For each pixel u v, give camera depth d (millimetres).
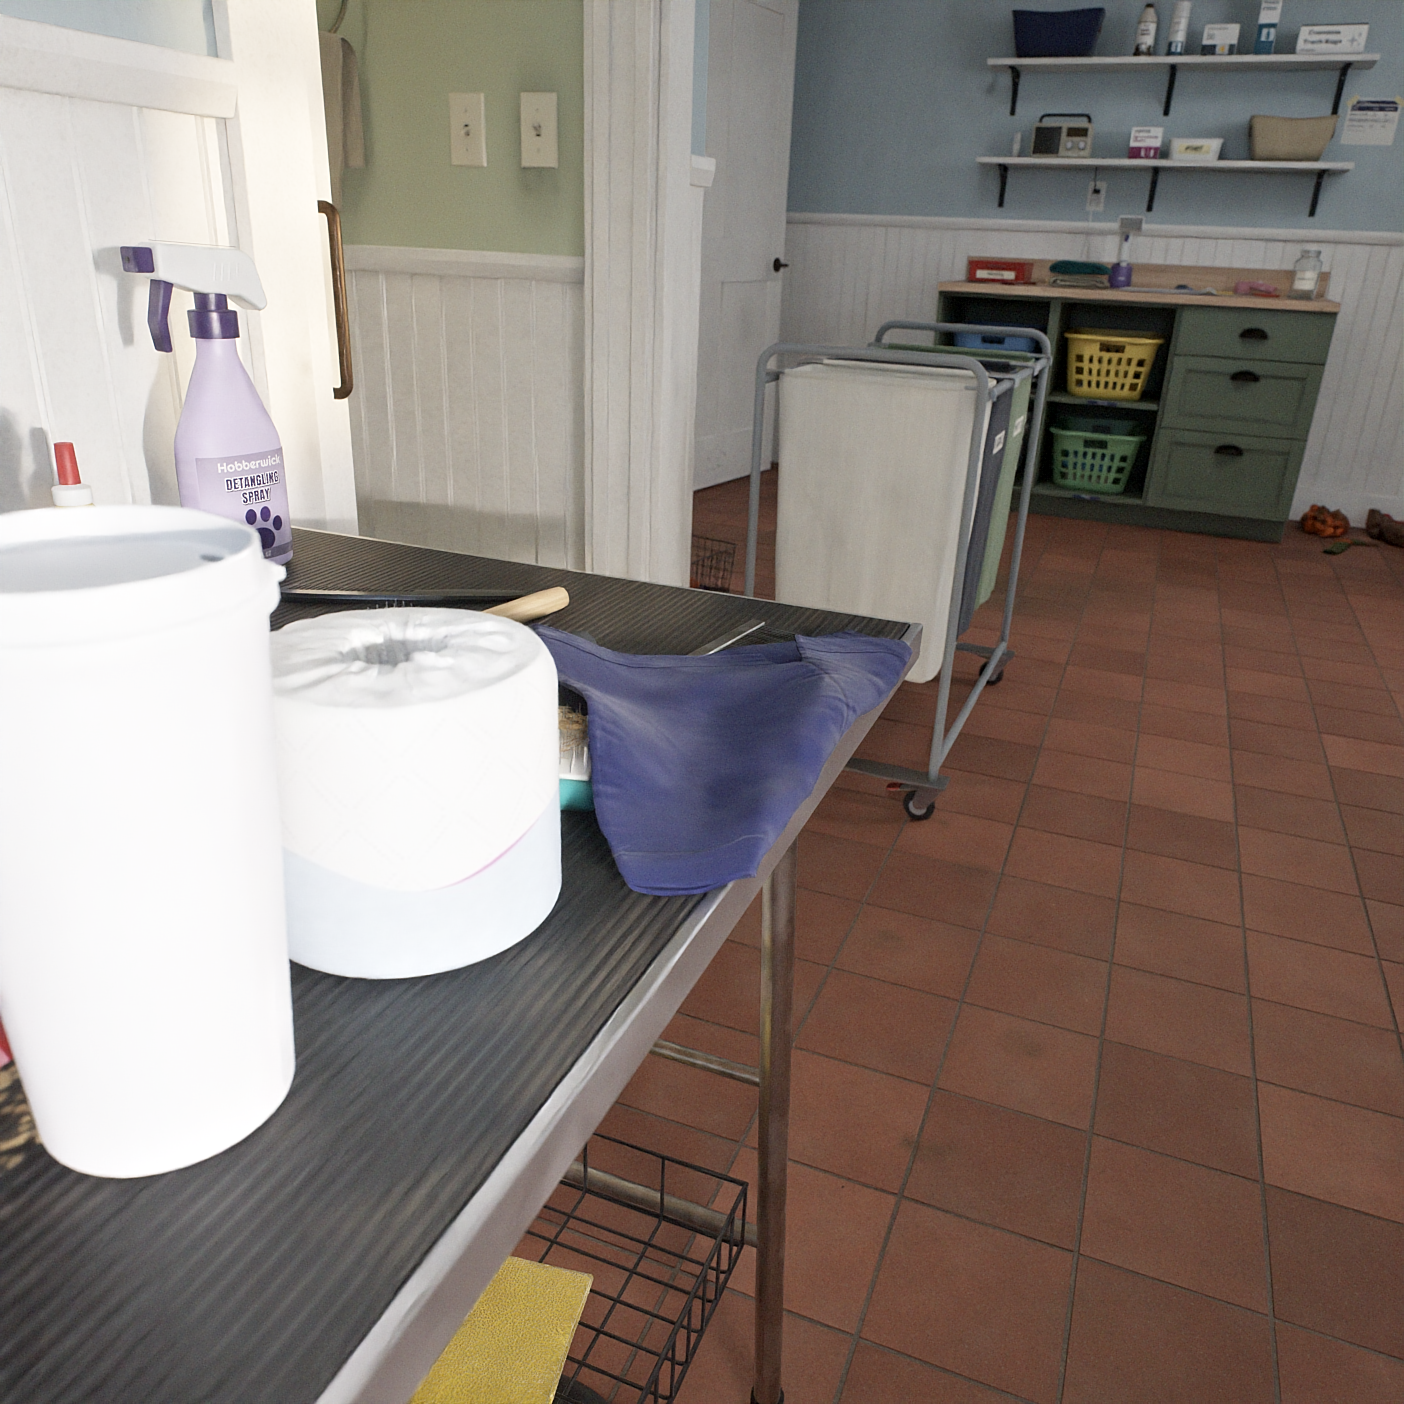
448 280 2041
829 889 1969
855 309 5341
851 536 2116
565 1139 349
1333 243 4551
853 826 2185
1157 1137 1446
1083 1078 1544
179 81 898
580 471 2074
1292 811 2318
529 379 2049
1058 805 2301
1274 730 2714
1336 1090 1541
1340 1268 1269
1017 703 2810
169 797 272
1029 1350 1159
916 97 4935
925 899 1951
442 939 393
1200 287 4759
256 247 1002
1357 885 2056
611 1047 373
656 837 479
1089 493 4699
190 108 919
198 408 791
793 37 4775
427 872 382
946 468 2004
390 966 392
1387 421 4691
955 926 1877
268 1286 282
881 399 2001
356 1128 332
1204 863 2105
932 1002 1686
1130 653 3196
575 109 1849
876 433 2029
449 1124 335
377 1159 322
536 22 1824
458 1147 327
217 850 288
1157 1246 1287
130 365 924
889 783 2228
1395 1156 1432
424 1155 324
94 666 247
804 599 2206
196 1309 275
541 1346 855
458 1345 855
